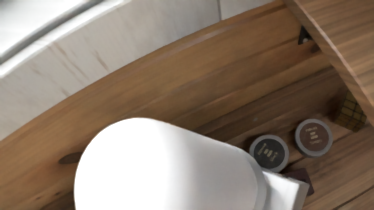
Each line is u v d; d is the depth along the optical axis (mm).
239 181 185
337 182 612
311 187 566
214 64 417
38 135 369
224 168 167
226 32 361
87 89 341
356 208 595
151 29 278
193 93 465
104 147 141
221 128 577
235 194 176
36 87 269
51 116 354
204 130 573
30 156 401
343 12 256
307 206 608
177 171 129
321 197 609
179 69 392
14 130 307
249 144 651
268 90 573
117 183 136
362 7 256
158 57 355
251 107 574
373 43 245
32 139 369
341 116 598
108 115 412
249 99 574
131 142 135
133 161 133
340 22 253
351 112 584
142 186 130
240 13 337
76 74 284
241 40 389
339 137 634
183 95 457
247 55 430
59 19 232
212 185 146
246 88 527
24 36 229
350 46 246
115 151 138
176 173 129
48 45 233
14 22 237
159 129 138
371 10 254
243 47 407
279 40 426
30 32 229
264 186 239
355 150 623
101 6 235
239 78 483
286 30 408
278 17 372
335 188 609
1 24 240
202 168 141
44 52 237
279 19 377
